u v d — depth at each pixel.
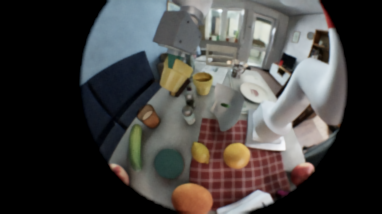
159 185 0.067
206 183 0.102
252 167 0.136
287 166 0.102
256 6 1.602
